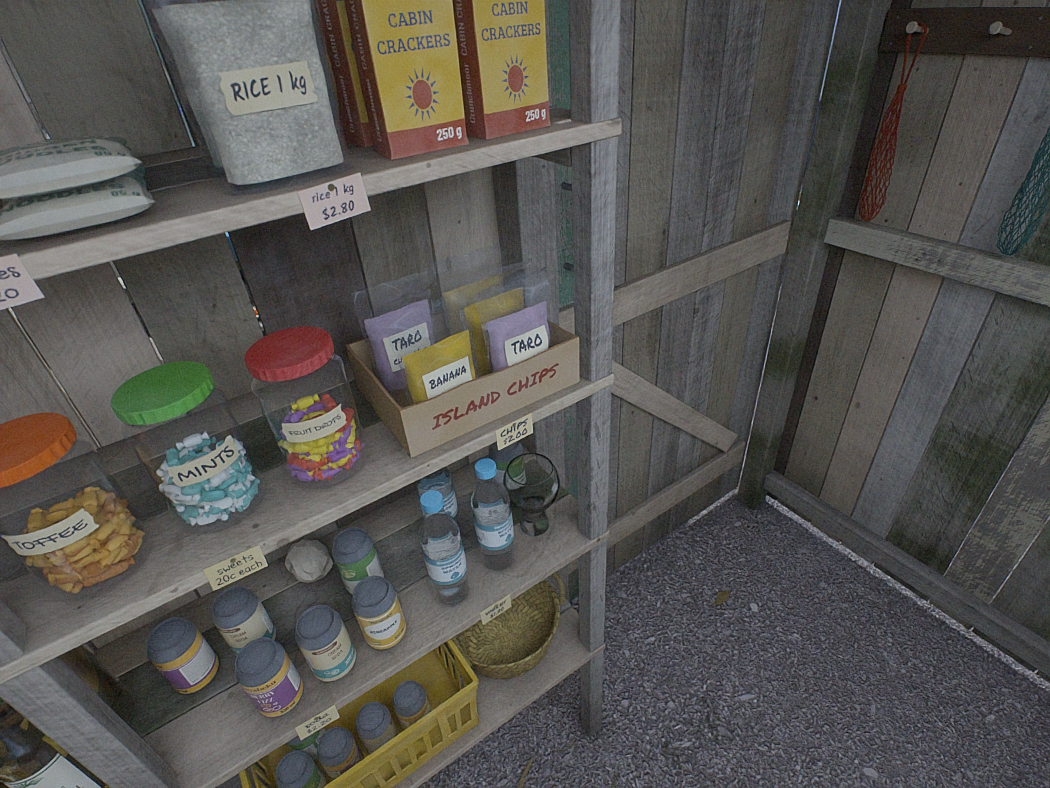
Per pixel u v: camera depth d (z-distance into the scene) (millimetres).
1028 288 1228
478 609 975
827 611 1818
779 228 1566
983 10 1138
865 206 1494
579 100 657
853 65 1321
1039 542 1444
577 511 1141
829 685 1630
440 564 913
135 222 462
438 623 958
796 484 2045
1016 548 1497
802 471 2008
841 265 1609
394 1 507
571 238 1185
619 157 1160
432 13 528
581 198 722
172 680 848
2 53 594
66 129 649
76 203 432
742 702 1610
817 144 1459
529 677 1272
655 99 1147
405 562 1068
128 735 699
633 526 1859
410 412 718
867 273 1556
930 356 1499
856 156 1466
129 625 981
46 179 410
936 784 1412
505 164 942
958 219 1329
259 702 808
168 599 614
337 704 861
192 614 1005
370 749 1113
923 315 1475
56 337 734
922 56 1269
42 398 755
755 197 1478
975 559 1602
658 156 1221
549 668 1286
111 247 444
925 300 1457
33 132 635
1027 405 1354
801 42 1314
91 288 732
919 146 1340
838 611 1815
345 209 534
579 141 651
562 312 1238
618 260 1293
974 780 1412
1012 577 1534
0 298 418
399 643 933
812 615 1811
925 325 1489
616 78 646
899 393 1620
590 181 695
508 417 810
